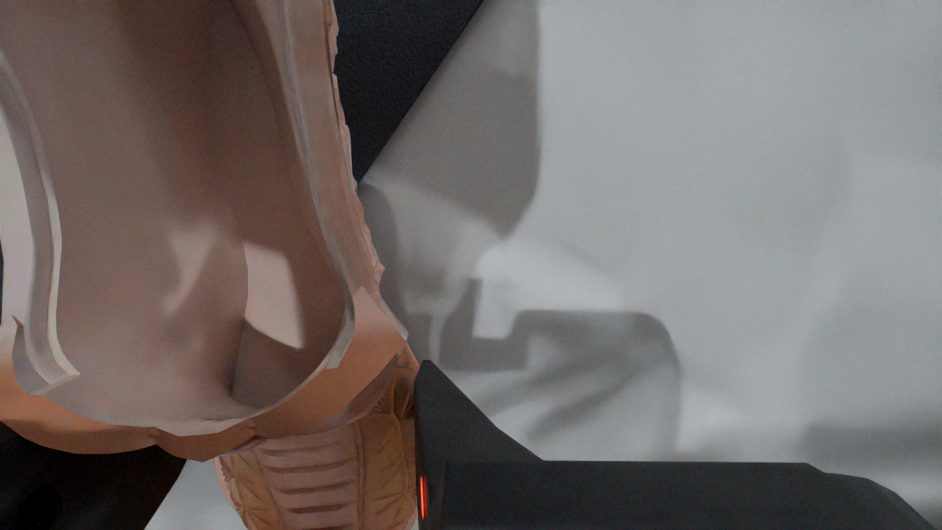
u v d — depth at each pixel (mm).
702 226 110
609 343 114
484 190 110
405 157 110
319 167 60
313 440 94
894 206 109
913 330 112
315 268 98
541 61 107
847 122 108
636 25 106
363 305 62
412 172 110
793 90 107
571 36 106
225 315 96
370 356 60
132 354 73
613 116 108
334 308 103
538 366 115
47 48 61
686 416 115
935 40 105
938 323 112
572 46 107
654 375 114
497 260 112
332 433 95
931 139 108
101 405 62
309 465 99
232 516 120
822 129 108
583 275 112
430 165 110
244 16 76
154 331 78
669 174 109
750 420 115
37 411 58
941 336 112
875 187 109
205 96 81
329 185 61
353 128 106
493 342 114
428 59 104
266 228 92
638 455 117
